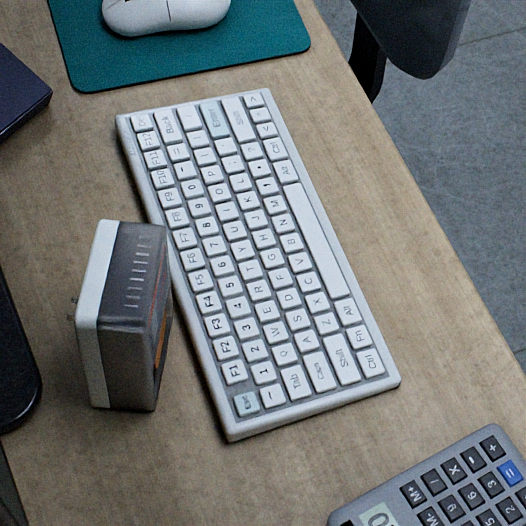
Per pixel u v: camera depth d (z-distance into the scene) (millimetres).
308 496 788
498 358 875
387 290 897
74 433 791
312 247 891
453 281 911
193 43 1017
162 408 811
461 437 831
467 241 1847
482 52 2108
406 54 1171
